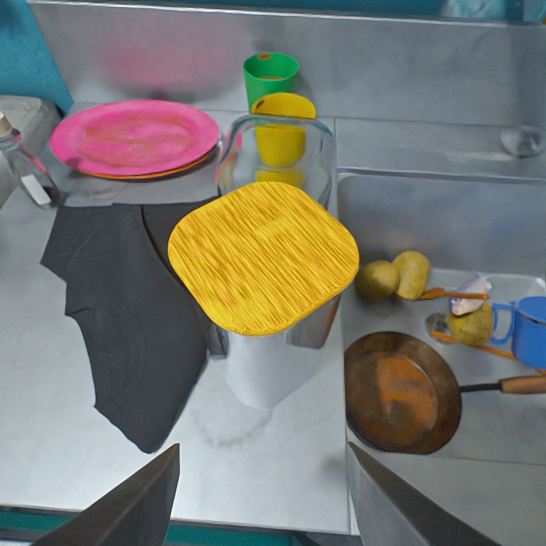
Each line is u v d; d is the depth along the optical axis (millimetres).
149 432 332
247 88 530
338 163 575
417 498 81
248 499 317
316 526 307
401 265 699
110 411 343
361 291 706
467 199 605
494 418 607
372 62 564
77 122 588
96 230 480
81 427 347
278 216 243
